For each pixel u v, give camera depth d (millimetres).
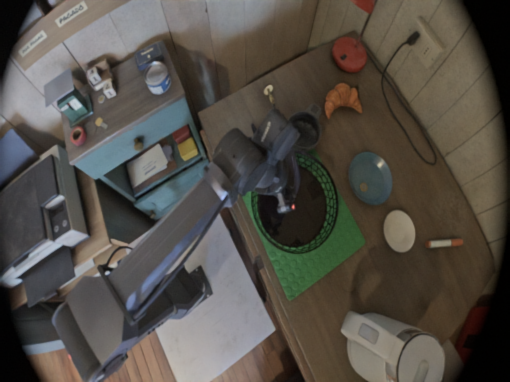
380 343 405
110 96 726
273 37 1106
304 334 597
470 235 654
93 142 688
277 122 332
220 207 271
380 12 783
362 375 525
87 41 667
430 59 649
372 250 652
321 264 640
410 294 616
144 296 265
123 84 744
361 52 815
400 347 393
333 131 754
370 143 742
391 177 686
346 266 641
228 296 646
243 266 667
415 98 795
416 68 744
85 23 570
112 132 696
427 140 741
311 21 1151
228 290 650
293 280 630
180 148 1110
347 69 807
